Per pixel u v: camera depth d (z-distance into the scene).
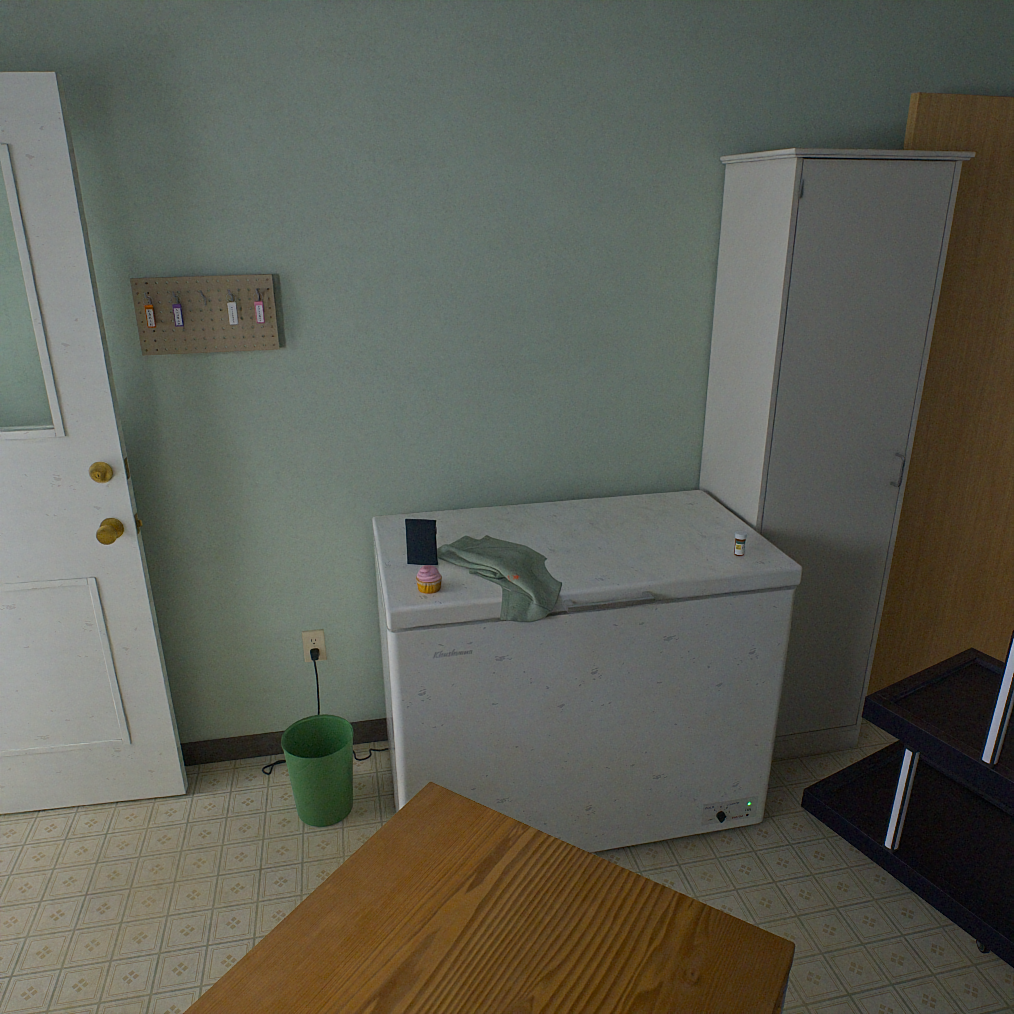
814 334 2.119
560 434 2.488
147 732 2.379
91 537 2.144
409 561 2.045
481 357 2.352
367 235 2.169
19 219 1.846
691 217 2.334
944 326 2.472
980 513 2.773
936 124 2.234
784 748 2.620
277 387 2.261
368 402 2.330
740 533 2.064
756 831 2.331
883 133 2.364
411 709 1.933
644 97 2.190
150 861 2.234
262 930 2.020
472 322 2.311
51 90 1.771
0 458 2.031
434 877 0.945
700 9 2.140
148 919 2.050
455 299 2.278
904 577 2.790
